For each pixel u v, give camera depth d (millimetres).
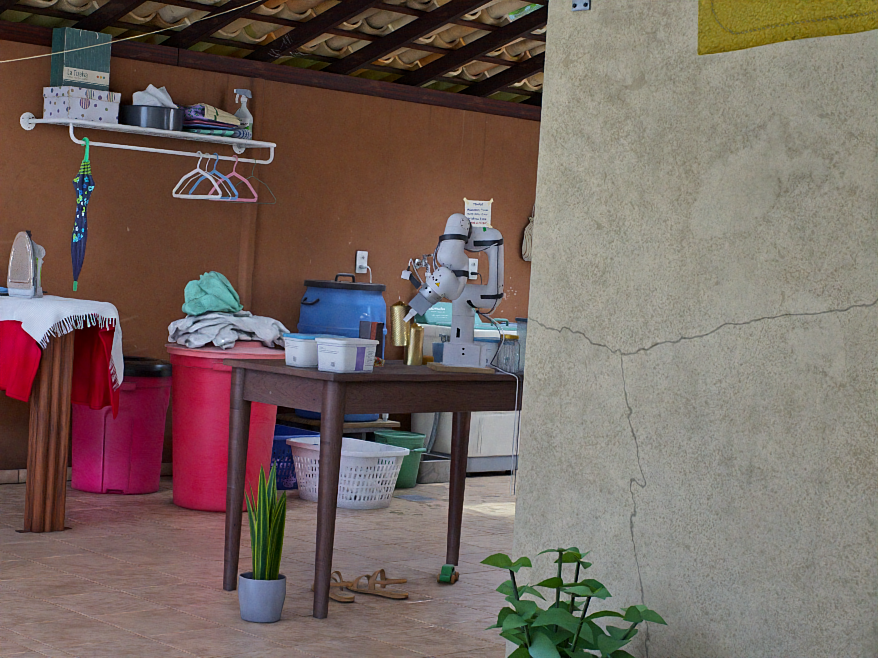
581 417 3706
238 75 8580
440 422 9175
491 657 4962
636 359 3596
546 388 3782
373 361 5427
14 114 7658
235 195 8546
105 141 7998
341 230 9047
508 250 9946
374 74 9492
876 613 3167
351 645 4999
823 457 3256
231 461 5668
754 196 3384
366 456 7608
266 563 5245
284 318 8823
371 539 6895
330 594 5663
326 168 8944
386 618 5404
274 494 5323
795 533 3299
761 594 3355
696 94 3493
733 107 3425
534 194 10064
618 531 3624
